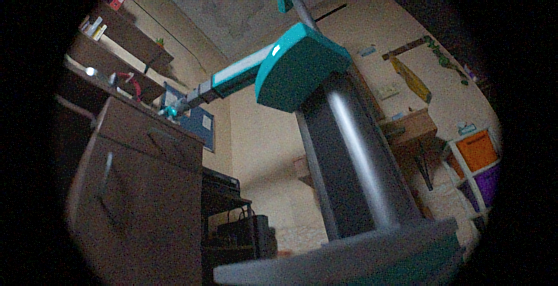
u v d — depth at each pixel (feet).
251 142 6.298
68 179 1.542
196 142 2.592
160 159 2.022
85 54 2.918
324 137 2.443
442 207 3.306
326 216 2.216
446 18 8.473
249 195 5.528
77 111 1.425
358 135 2.091
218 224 4.821
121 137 1.702
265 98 2.719
